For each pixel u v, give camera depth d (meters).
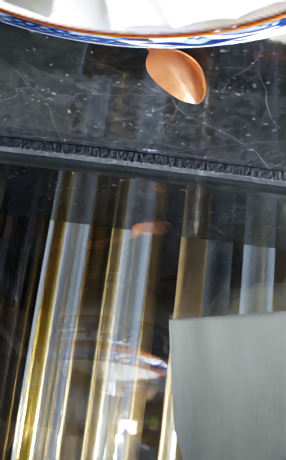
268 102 0.283
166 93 0.287
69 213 0.446
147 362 0.743
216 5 0.105
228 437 0.058
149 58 0.255
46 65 0.277
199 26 0.114
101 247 0.772
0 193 0.427
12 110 0.318
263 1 0.104
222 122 0.305
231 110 0.294
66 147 0.345
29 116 0.322
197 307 0.630
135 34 0.118
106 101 0.300
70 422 0.697
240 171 0.343
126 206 0.421
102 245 0.773
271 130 0.306
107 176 0.381
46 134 0.339
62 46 0.262
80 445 0.695
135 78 0.279
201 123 0.309
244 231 0.437
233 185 0.358
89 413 0.812
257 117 0.296
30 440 0.827
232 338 0.054
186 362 0.078
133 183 0.386
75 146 0.345
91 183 0.393
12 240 3.540
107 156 0.344
